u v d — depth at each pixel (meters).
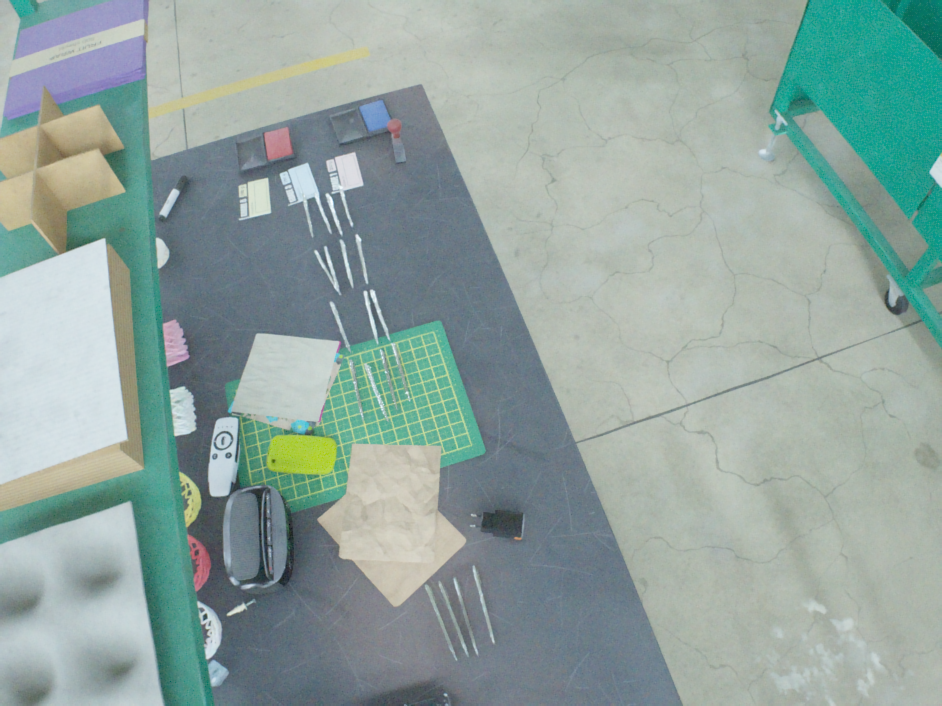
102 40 1.122
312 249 1.522
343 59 3.160
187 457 1.293
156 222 1.595
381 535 1.198
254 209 1.589
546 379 1.332
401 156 1.614
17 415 0.716
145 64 1.095
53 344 0.760
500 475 1.242
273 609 1.144
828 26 2.146
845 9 2.038
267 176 1.643
